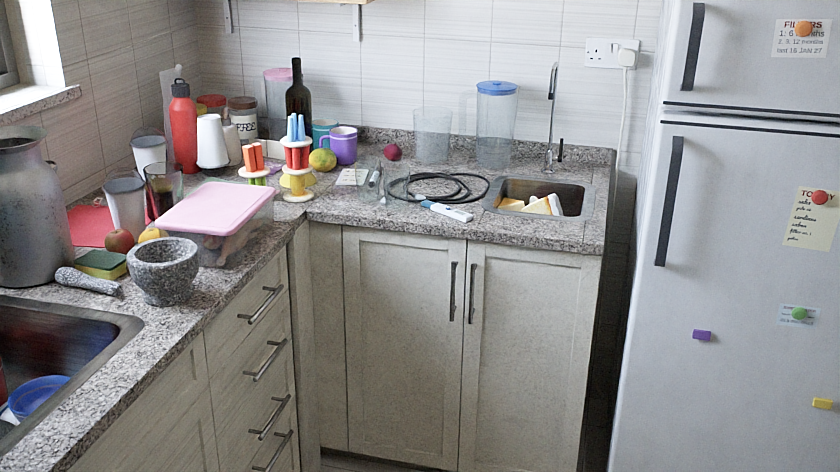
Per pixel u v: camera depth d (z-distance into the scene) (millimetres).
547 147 2323
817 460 1871
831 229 1646
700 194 1686
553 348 1968
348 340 2106
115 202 1705
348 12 2329
